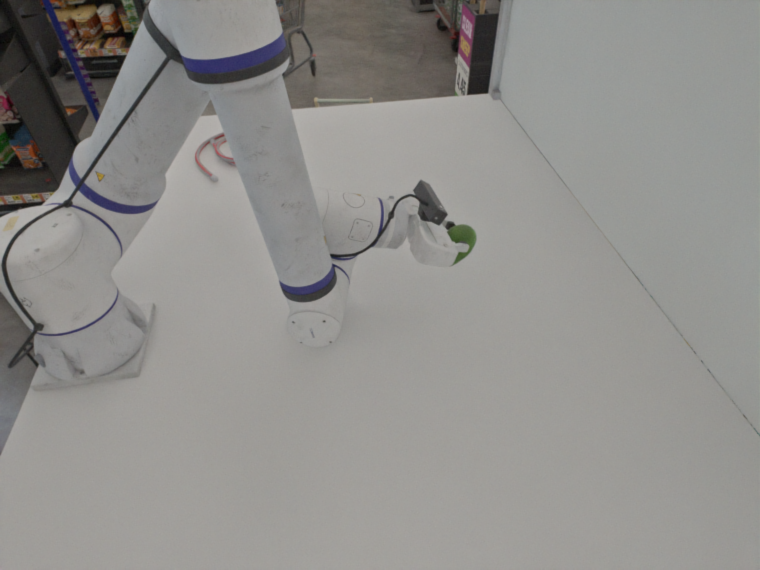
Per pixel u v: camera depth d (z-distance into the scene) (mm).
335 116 1801
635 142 1130
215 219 1362
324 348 1037
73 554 761
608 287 1159
